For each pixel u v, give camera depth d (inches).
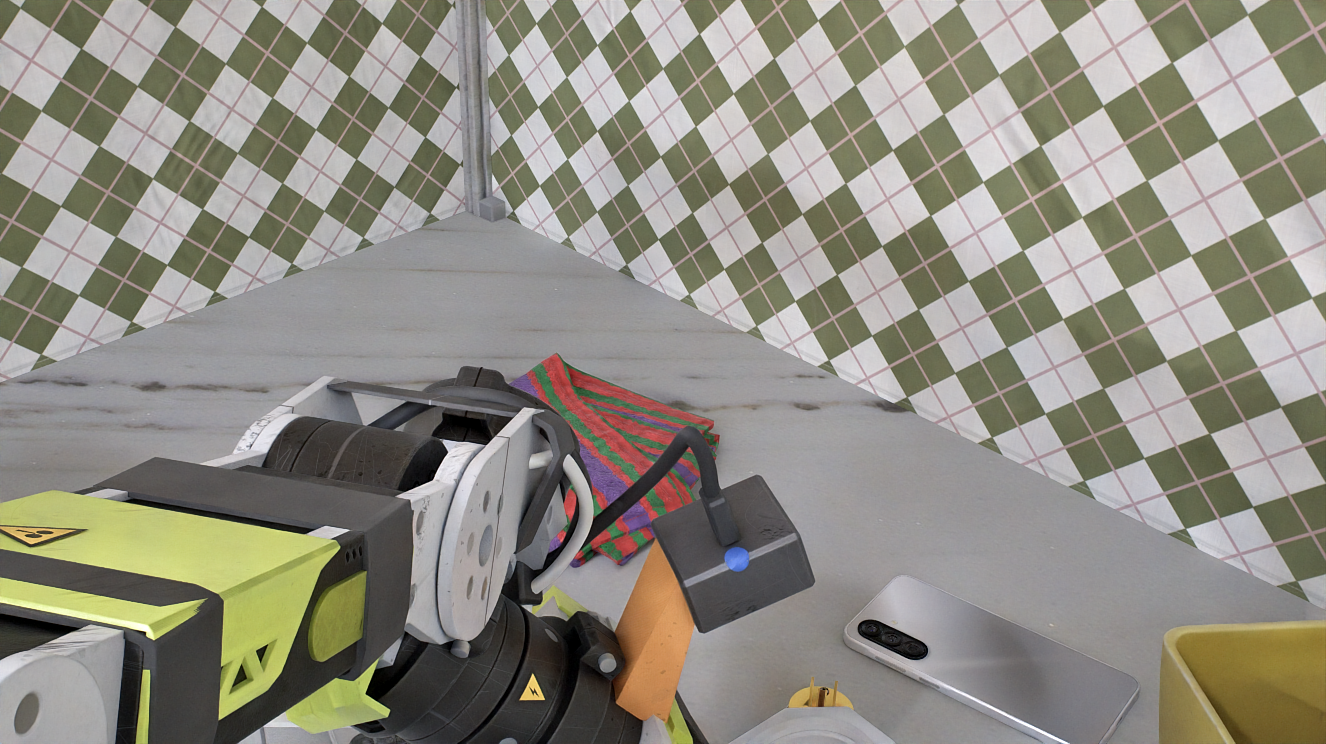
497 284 51.77
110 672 9.71
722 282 49.18
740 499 19.93
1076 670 35.15
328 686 17.73
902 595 37.35
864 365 45.97
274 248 51.08
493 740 18.68
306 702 18.06
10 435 43.16
